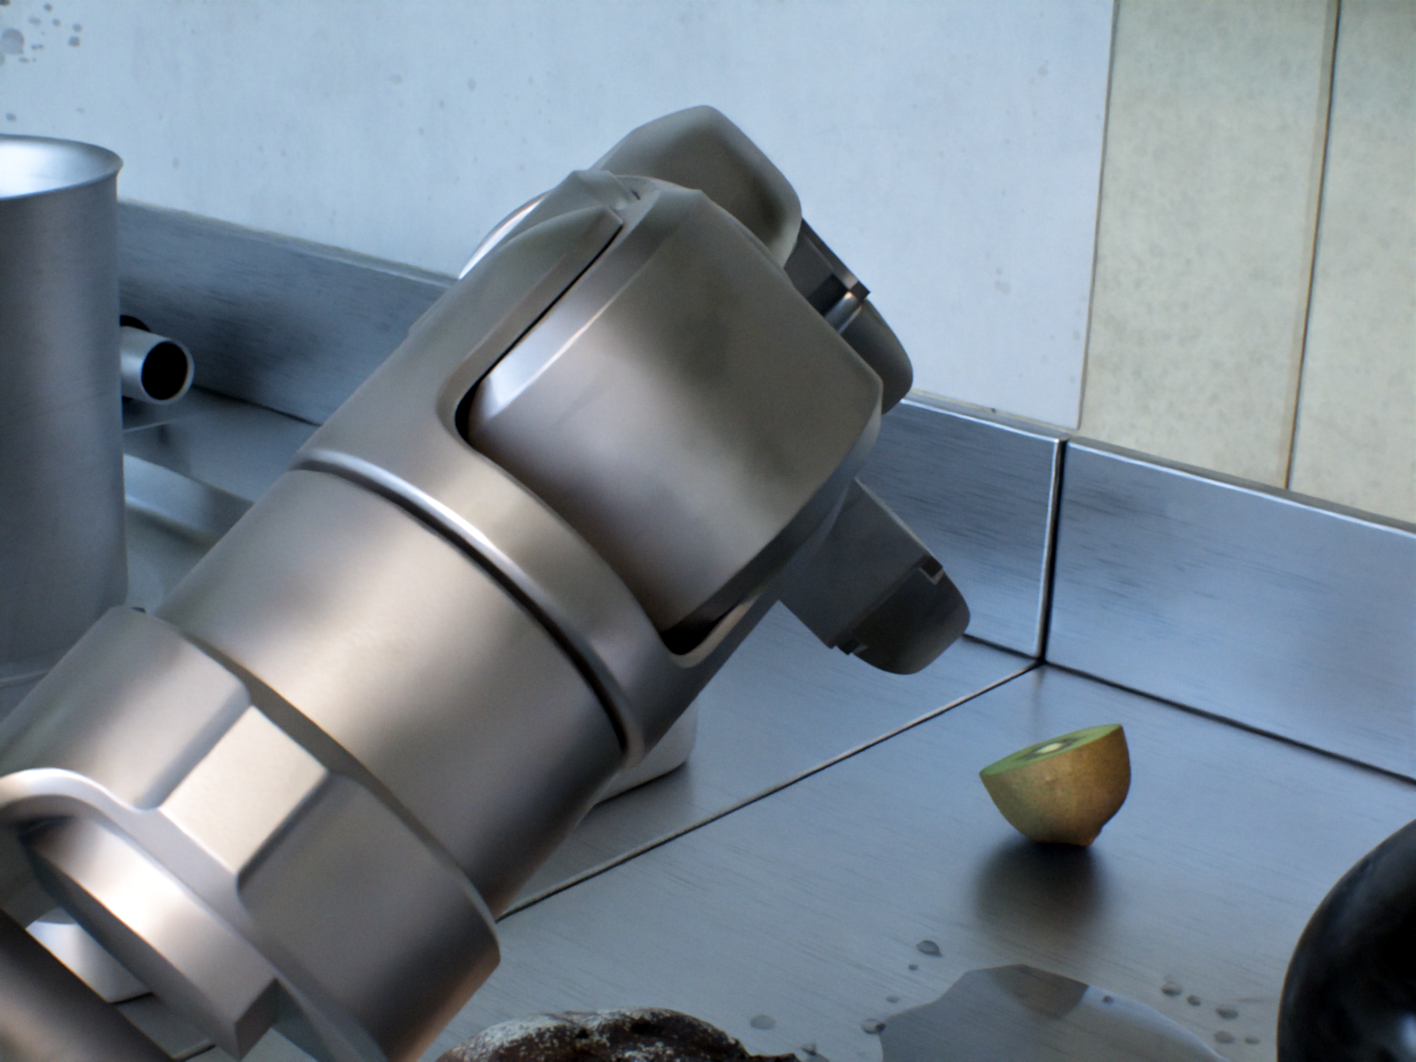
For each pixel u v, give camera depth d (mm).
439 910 257
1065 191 908
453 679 261
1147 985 693
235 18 1235
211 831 243
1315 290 847
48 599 881
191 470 1156
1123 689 928
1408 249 817
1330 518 846
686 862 764
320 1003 250
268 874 245
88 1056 236
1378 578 838
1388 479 843
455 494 267
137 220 1315
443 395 277
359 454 274
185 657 254
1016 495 942
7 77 1403
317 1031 267
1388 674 843
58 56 1359
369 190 1189
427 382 279
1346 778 849
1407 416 832
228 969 250
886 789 826
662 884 747
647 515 281
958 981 692
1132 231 895
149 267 1316
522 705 265
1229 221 865
